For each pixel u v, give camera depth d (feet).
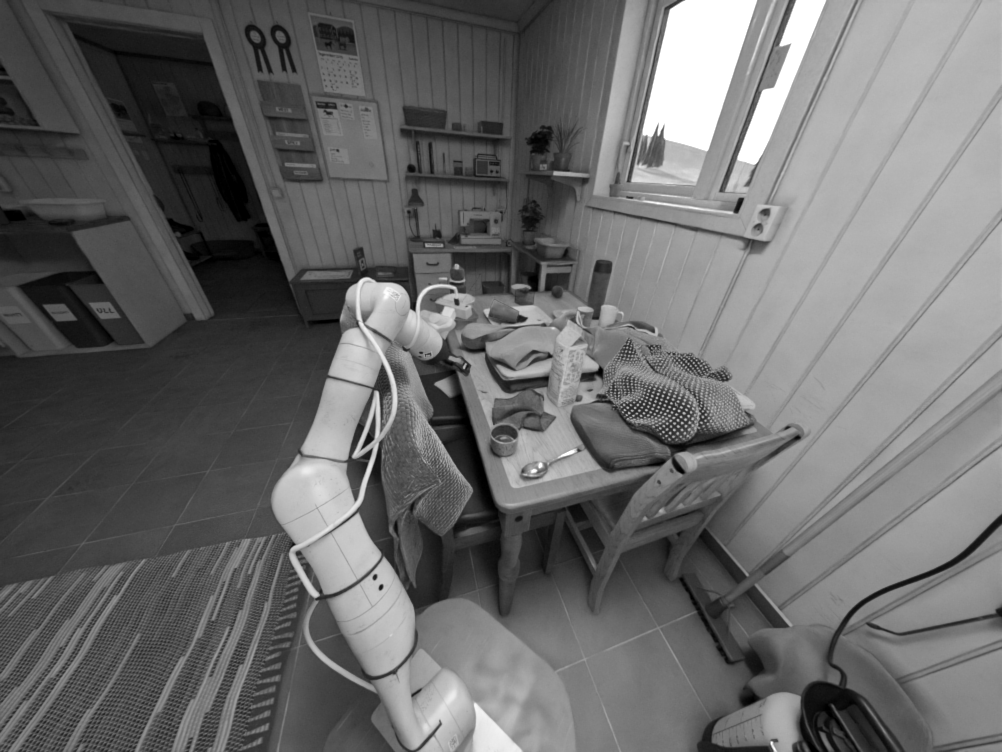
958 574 2.269
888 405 2.517
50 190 7.302
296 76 7.499
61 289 7.076
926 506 2.383
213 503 4.564
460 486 2.408
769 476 3.497
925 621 2.459
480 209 10.338
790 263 3.050
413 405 1.979
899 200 2.323
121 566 3.766
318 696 2.963
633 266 5.207
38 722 2.704
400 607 1.465
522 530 2.508
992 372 2.030
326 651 3.244
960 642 2.297
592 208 6.125
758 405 3.519
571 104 6.367
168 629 3.302
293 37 7.153
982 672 2.213
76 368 7.180
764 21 3.277
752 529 3.767
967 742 2.326
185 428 5.788
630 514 2.667
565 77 6.454
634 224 5.060
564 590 3.855
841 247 2.673
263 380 7.190
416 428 1.932
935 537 2.357
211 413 6.167
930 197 2.191
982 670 2.212
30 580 3.612
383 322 1.620
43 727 2.682
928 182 2.183
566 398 3.114
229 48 6.962
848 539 2.876
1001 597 2.099
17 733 2.644
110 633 3.243
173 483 4.803
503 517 2.417
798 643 2.792
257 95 7.485
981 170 1.974
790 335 3.128
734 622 3.662
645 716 2.971
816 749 1.932
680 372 2.939
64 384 6.668
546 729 2.217
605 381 3.408
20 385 6.558
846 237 2.634
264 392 6.820
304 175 8.341
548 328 3.668
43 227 6.306
